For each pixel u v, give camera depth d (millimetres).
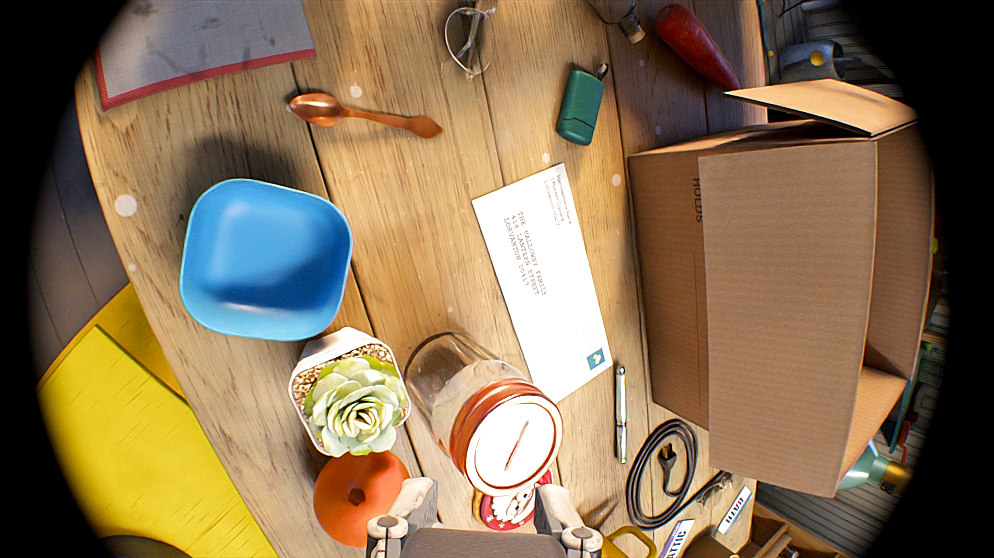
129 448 411
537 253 392
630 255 452
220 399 289
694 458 604
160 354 931
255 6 247
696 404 454
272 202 272
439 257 349
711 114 475
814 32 1686
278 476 320
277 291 289
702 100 462
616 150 415
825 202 255
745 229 299
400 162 318
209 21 236
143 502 425
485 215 359
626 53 398
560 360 433
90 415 385
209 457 456
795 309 295
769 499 2499
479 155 347
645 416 525
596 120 376
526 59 349
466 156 342
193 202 258
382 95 301
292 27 260
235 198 259
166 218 252
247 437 303
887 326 428
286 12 257
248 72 257
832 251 263
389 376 269
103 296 858
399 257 332
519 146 363
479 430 233
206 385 283
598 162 407
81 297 833
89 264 831
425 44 307
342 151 296
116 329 874
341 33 278
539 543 53
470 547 51
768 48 1510
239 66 250
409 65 305
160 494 434
